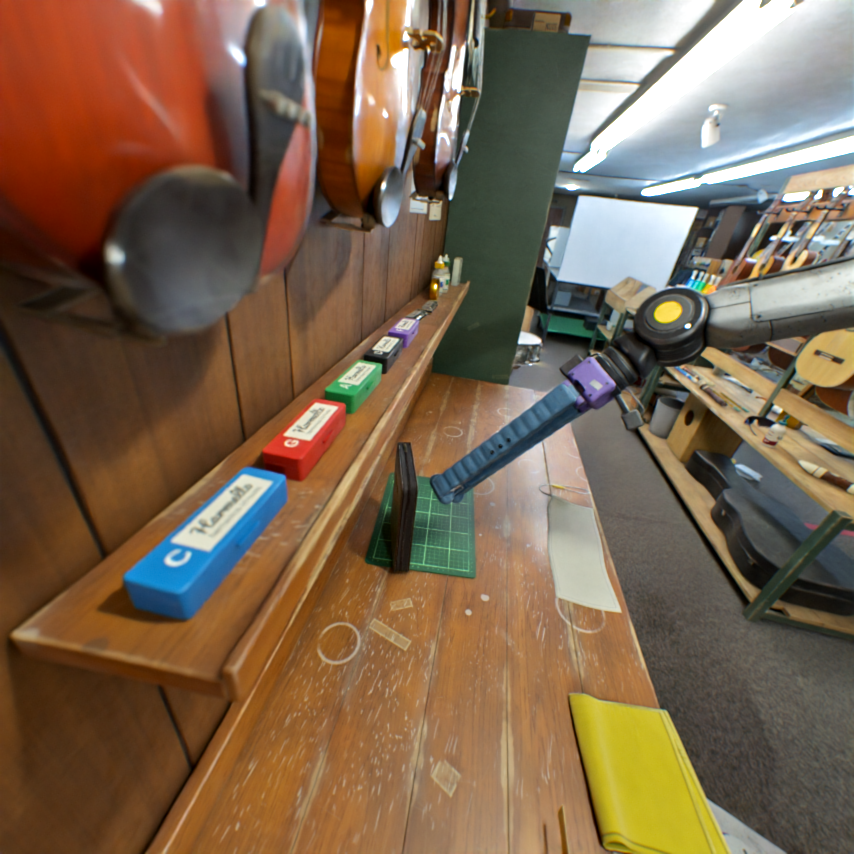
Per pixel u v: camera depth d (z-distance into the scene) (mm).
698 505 2328
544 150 1270
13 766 229
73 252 123
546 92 1204
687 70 1605
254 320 363
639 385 4041
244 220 165
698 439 2647
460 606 679
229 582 244
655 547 2106
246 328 353
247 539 263
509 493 979
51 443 210
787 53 1627
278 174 177
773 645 1673
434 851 421
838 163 3387
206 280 155
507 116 1246
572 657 620
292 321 435
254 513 265
